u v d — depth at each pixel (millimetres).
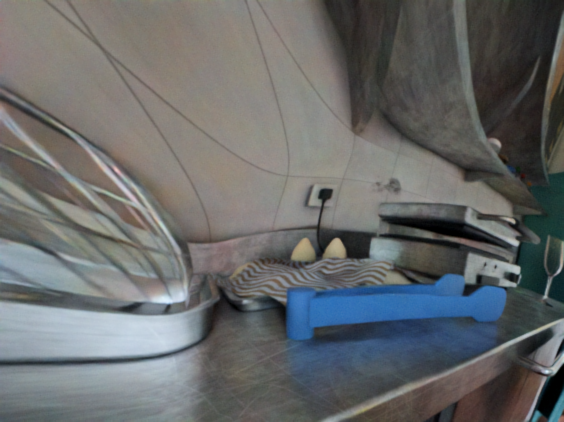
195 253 376
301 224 597
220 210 383
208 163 352
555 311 578
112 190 319
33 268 158
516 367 431
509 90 675
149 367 109
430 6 373
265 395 117
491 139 680
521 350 300
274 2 372
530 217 1465
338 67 431
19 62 292
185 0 330
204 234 383
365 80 412
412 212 506
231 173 371
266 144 388
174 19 326
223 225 403
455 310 263
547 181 1074
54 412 76
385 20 363
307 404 118
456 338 233
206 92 341
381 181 686
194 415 88
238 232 451
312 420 109
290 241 587
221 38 345
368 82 408
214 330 175
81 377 95
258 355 150
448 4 369
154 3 320
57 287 129
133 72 315
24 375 93
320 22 406
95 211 318
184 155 338
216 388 112
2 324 93
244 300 200
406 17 385
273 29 373
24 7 291
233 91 354
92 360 107
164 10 323
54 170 213
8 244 226
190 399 96
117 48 310
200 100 339
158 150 327
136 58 315
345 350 175
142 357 114
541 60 637
